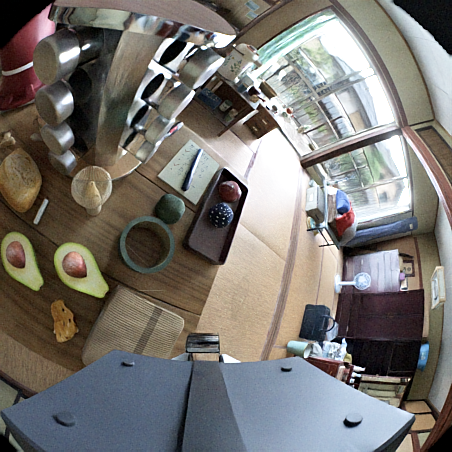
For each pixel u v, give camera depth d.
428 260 1.951
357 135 1.765
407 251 2.471
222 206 0.380
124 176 0.277
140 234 0.303
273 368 0.077
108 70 0.085
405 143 1.289
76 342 0.196
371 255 2.889
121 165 0.270
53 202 0.204
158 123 0.194
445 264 1.406
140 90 0.134
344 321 2.607
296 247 2.005
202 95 1.142
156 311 0.267
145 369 0.066
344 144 1.927
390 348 1.646
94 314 0.229
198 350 0.111
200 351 0.111
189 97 0.162
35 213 0.181
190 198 0.375
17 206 0.141
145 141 0.236
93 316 0.227
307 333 1.760
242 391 0.055
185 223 0.365
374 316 2.191
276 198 1.877
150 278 0.303
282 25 0.808
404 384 0.719
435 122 0.669
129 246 0.287
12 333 0.115
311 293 2.153
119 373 0.055
